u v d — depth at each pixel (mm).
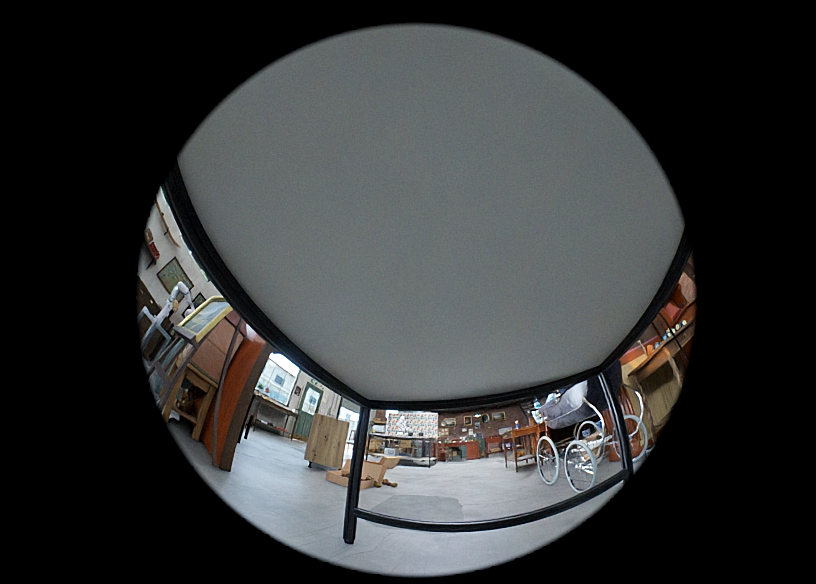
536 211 180
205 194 136
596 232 177
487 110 106
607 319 315
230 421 549
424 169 163
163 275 1043
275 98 74
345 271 264
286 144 127
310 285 287
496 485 1162
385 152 150
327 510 475
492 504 676
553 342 383
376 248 236
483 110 107
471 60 61
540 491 645
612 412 376
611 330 351
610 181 117
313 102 94
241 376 833
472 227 208
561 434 2080
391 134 135
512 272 249
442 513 638
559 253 216
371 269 261
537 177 150
